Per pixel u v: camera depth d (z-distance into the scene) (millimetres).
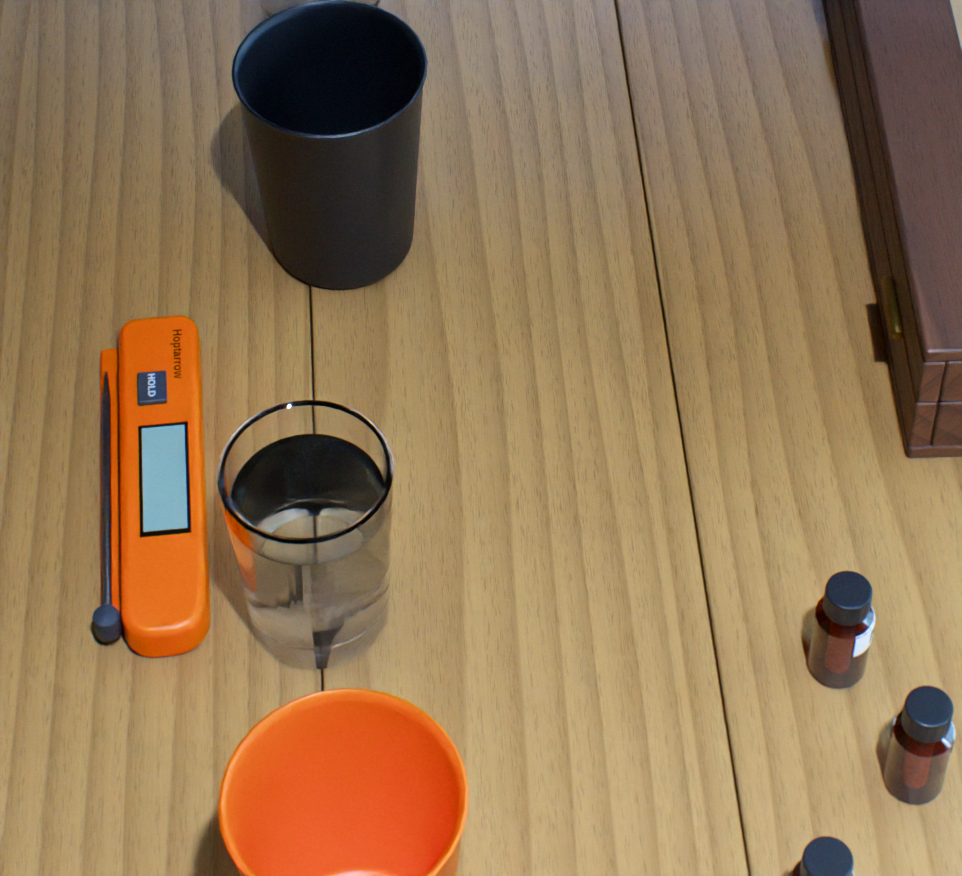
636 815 916
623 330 1069
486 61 1180
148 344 1040
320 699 830
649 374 1053
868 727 940
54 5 1206
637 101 1162
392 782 858
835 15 1166
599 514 1005
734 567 988
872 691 950
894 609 975
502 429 1034
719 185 1126
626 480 1017
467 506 1008
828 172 1131
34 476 1019
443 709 946
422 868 880
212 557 992
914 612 974
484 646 964
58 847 908
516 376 1053
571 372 1054
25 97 1164
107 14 1202
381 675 956
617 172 1131
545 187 1125
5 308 1079
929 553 992
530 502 1009
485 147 1142
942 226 1017
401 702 828
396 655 962
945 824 913
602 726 941
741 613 974
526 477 1018
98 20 1199
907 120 1058
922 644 964
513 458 1024
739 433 1033
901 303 1021
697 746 935
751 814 916
